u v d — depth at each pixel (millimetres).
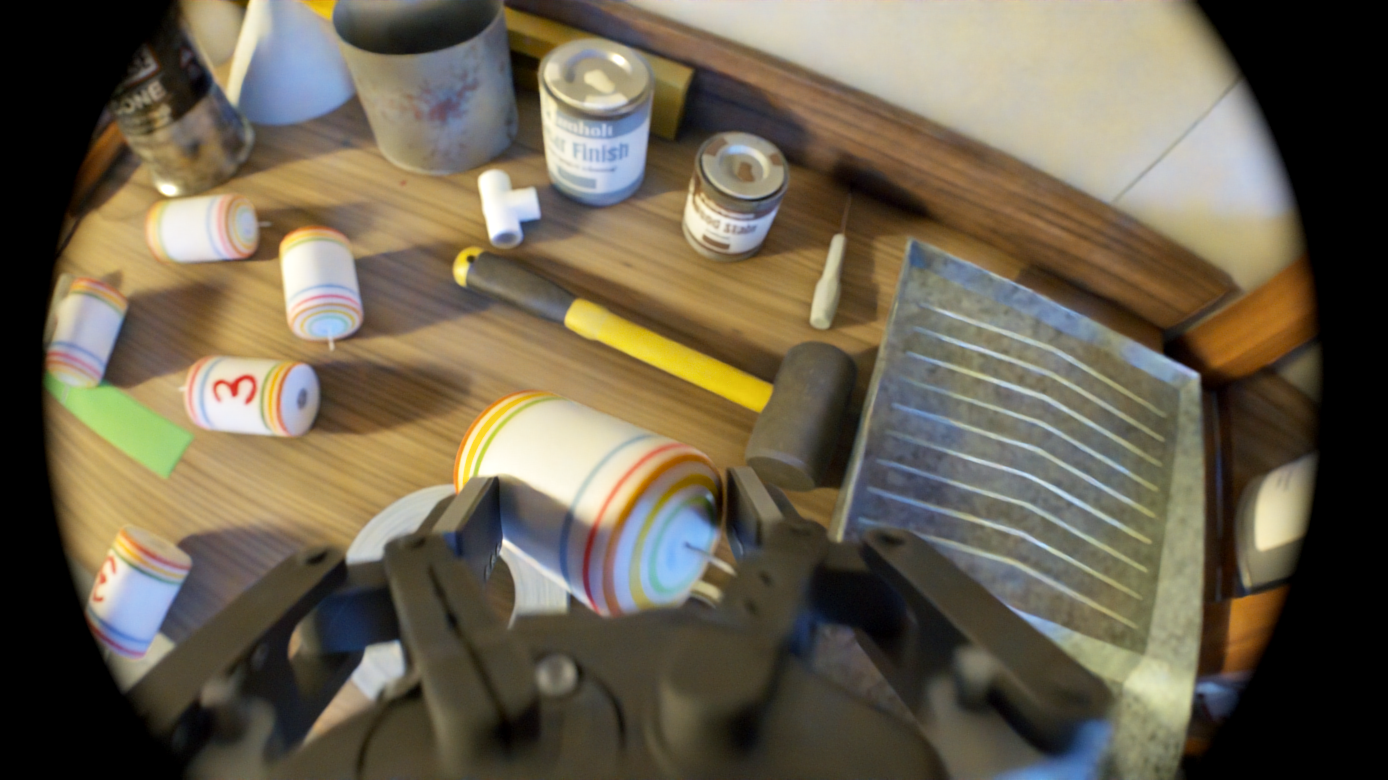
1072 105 407
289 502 354
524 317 433
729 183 417
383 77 384
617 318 414
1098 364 435
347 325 388
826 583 113
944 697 78
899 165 497
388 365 402
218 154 426
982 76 419
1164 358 431
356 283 400
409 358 407
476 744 56
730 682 63
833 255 483
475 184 477
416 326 417
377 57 367
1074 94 399
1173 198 432
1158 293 496
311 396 370
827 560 114
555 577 146
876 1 401
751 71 469
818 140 506
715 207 427
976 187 485
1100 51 363
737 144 435
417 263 439
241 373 334
